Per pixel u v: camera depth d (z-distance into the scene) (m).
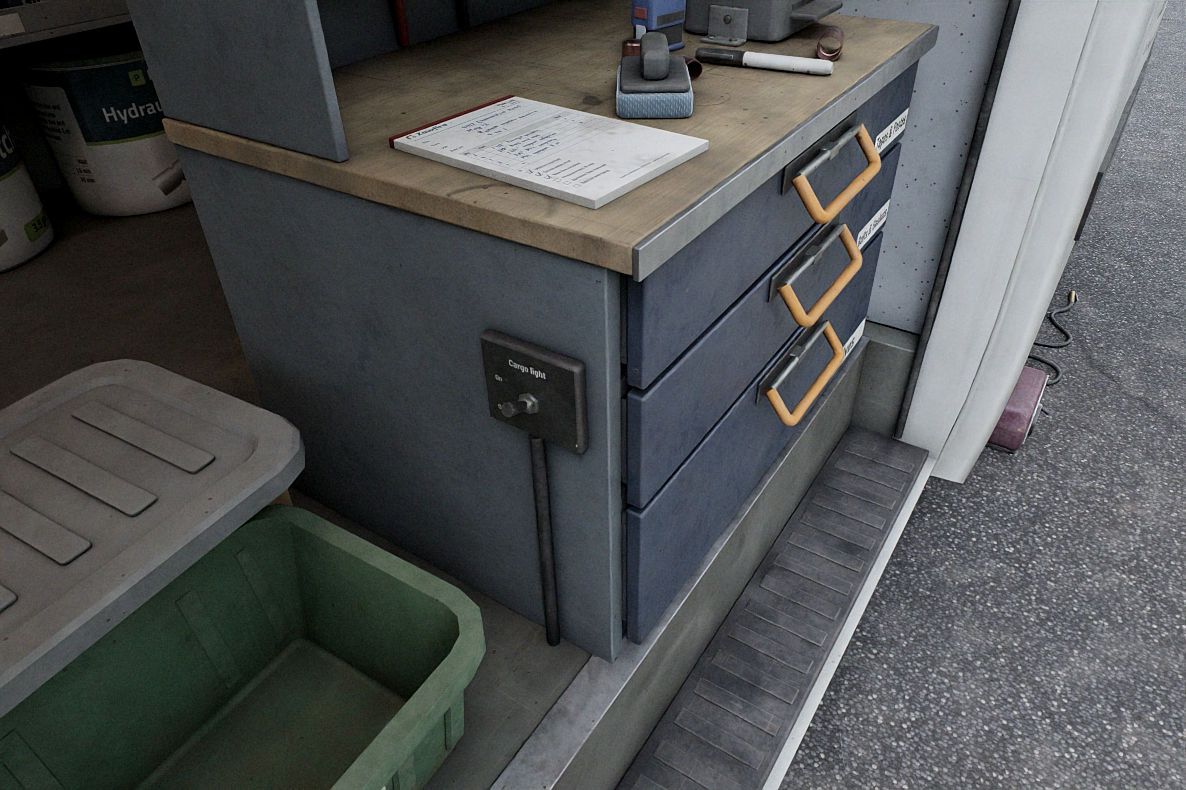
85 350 1.220
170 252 1.486
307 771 0.675
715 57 0.792
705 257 0.588
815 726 1.300
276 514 0.714
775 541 1.091
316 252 0.679
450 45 0.891
